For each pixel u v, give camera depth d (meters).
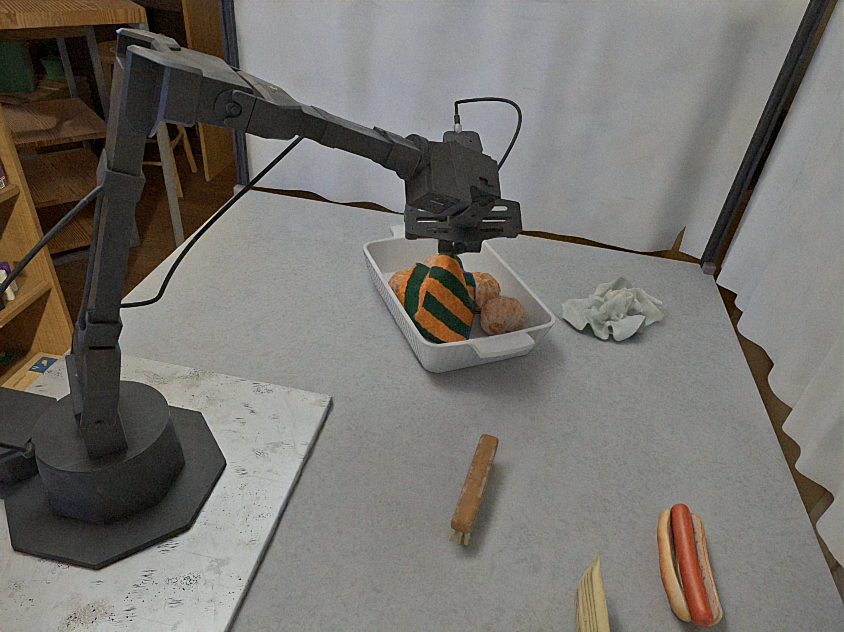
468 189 0.620
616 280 1.032
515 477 0.707
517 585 0.598
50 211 2.529
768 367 1.079
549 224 1.210
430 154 0.596
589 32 0.998
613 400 0.830
